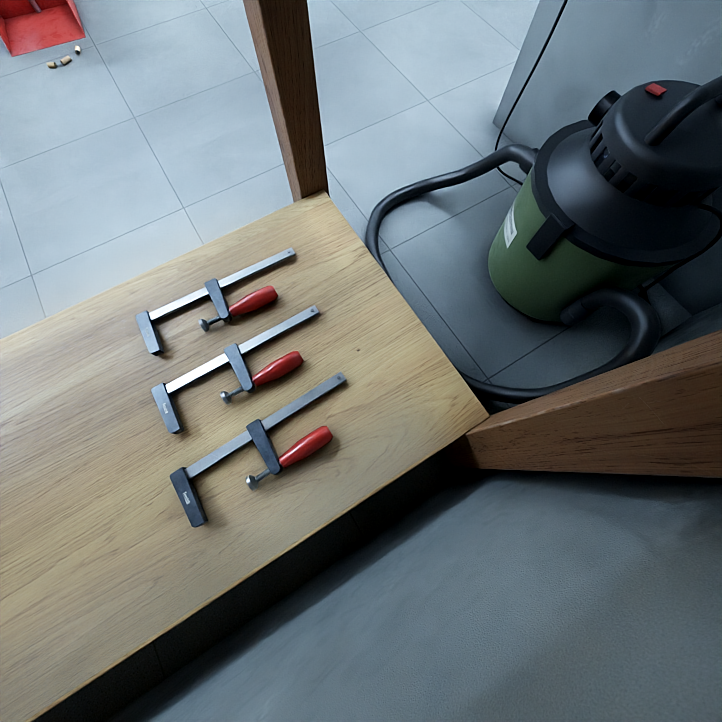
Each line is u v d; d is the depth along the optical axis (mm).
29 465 450
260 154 902
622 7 590
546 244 523
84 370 494
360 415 472
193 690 403
